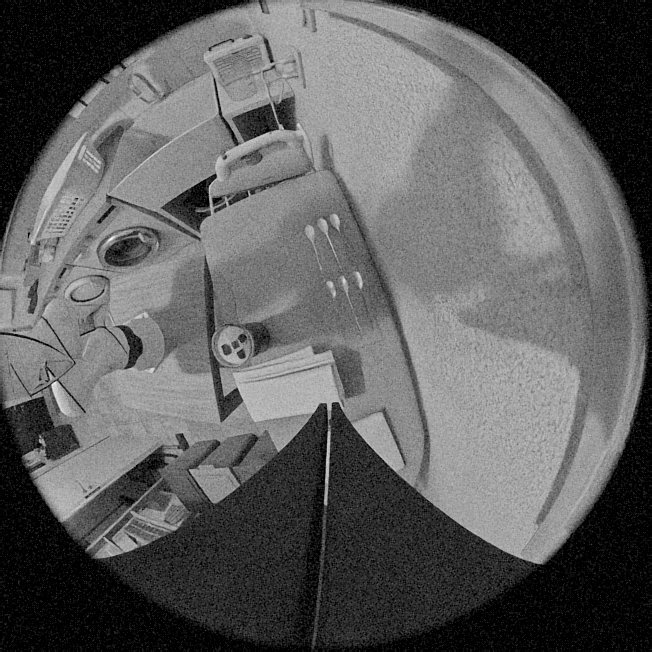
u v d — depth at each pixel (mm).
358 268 502
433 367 395
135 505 648
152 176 607
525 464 132
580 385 69
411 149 188
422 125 144
